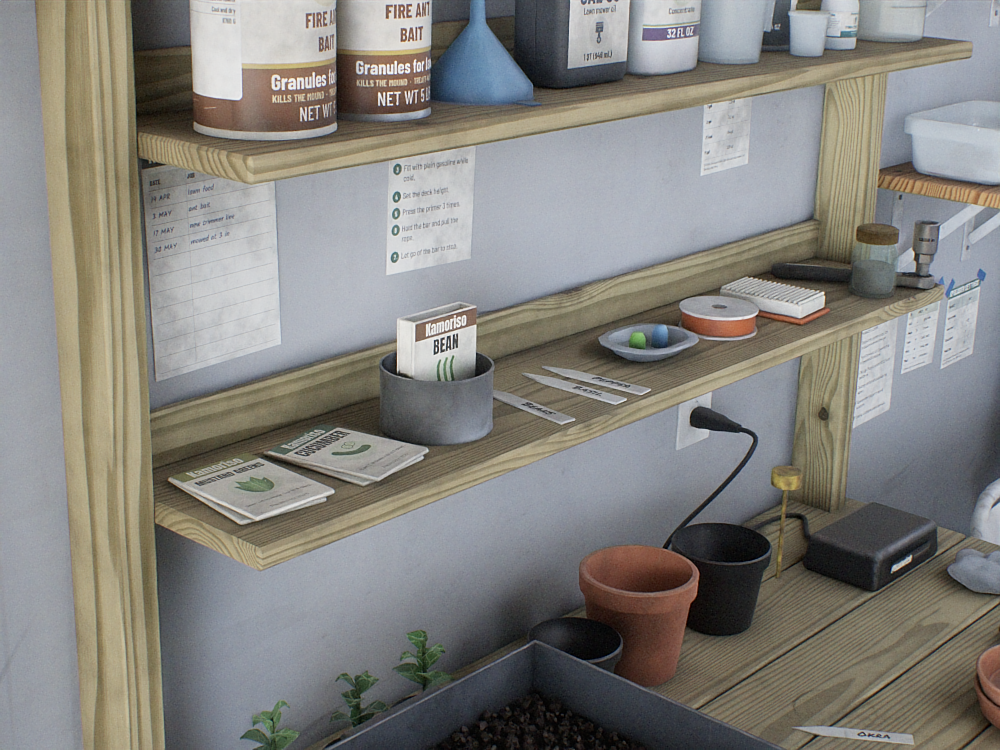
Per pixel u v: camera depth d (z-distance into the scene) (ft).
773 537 6.987
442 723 4.727
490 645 6.005
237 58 3.854
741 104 6.420
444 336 4.773
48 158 4.028
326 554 5.219
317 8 3.885
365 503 4.313
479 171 5.346
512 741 4.719
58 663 4.500
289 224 4.768
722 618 6.069
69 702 4.562
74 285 4.077
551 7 4.735
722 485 6.444
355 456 4.559
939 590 6.534
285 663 5.193
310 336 4.938
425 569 5.615
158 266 4.435
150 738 4.460
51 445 4.312
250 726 5.138
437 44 4.947
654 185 6.111
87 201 3.956
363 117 4.200
